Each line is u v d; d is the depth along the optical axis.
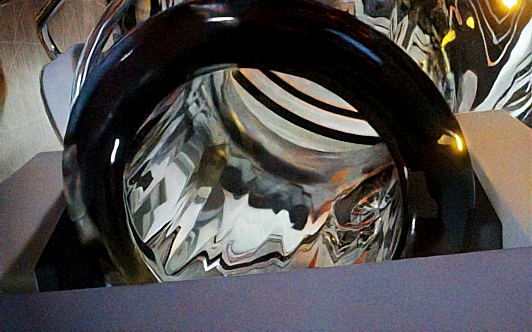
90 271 0.099
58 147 0.435
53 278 0.085
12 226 0.088
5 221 0.090
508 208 0.084
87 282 0.097
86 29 0.410
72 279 0.091
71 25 0.410
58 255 0.087
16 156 0.439
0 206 0.094
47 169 0.107
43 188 0.099
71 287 0.090
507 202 0.085
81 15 0.407
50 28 0.411
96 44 0.117
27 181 0.102
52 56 0.168
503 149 0.101
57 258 0.087
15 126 0.433
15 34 0.414
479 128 0.110
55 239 0.090
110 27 0.118
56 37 0.413
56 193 0.097
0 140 0.437
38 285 0.086
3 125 0.433
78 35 0.411
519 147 0.101
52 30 0.412
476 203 0.092
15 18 0.411
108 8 0.118
